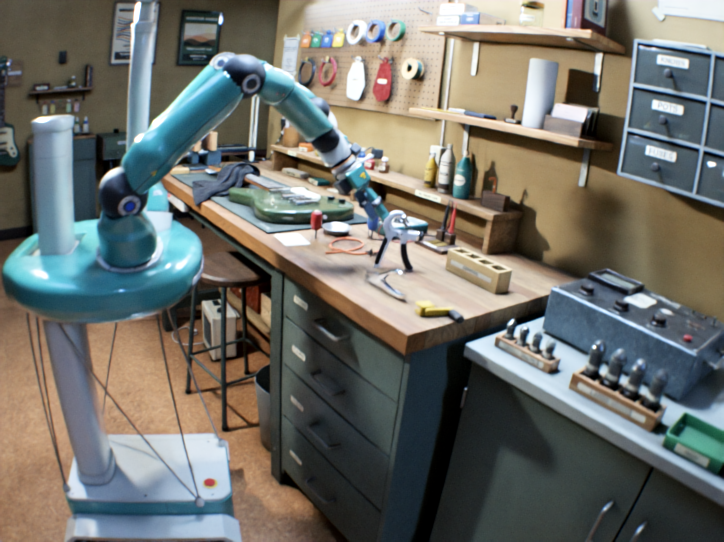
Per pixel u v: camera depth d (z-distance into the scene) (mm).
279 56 2655
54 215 1053
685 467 702
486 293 1258
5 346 2284
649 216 1245
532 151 1522
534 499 997
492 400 1068
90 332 2590
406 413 1142
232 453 1884
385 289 1197
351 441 1320
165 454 1513
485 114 1532
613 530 839
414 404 1148
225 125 4825
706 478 670
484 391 1084
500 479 1072
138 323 2771
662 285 1240
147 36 1015
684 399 906
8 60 3209
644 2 1117
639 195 1260
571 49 1339
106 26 3750
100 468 1310
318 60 2324
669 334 927
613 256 1353
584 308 1058
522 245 1609
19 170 3712
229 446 1921
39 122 963
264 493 1703
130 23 3863
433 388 1170
